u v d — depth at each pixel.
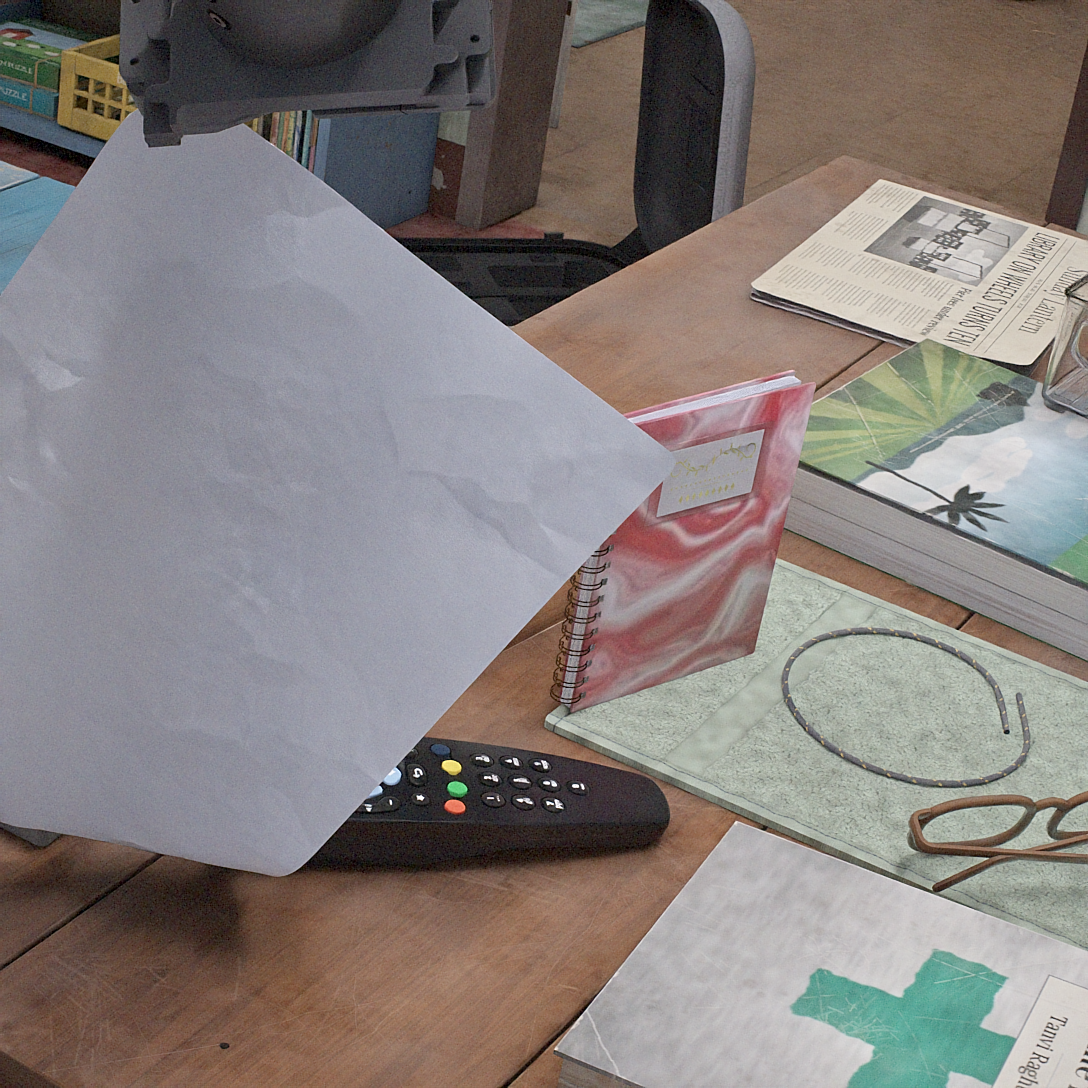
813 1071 0.751
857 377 1.341
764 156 3.885
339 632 0.758
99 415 0.745
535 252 3.068
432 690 0.761
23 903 0.823
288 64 0.580
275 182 0.697
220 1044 0.771
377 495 0.739
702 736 0.975
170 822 0.795
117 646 0.775
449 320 0.710
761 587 1.017
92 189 0.707
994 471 1.165
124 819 0.801
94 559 0.766
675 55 2.944
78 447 0.751
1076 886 0.909
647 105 2.976
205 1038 0.773
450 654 0.756
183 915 0.831
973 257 1.536
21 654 0.789
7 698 0.799
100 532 0.762
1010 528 1.105
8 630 0.787
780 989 0.788
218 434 0.739
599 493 0.730
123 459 0.749
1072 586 1.070
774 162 3.864
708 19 2.693
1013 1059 0.767
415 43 0.583
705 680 1.015
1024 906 0.893
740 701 1.004
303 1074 0.764
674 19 2.917
